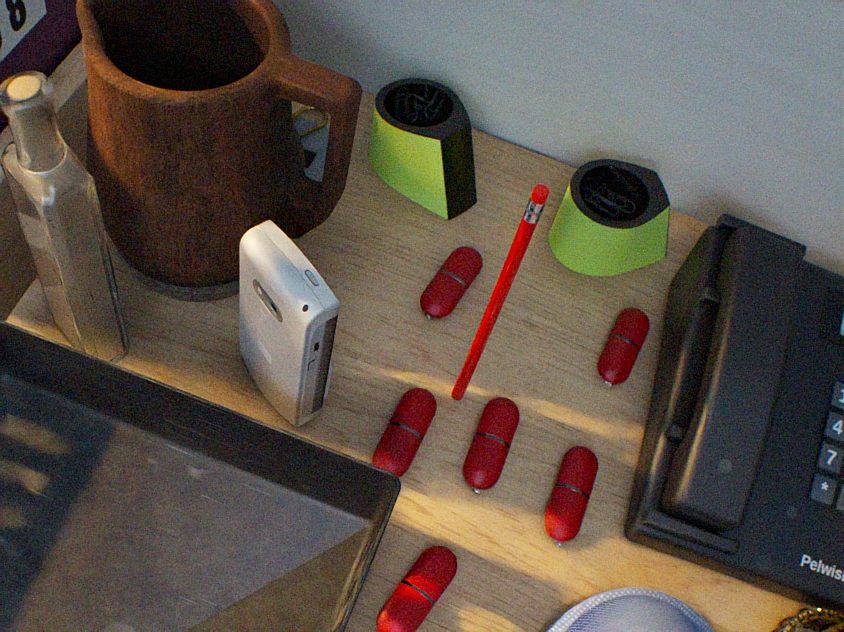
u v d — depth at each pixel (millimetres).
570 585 489
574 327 564
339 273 581
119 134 448
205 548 495
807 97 487
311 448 459
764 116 516
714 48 495
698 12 480
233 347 556
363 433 530
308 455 466
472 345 487
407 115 571
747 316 462
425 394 529
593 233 544
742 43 481
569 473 507
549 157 640
